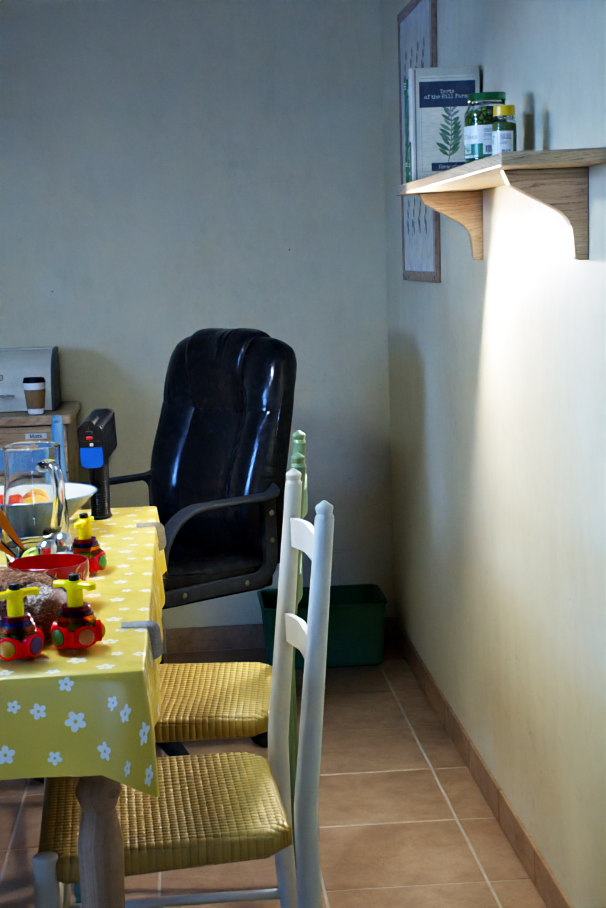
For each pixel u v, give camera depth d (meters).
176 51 4.683
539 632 2.927
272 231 4.775
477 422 3.437
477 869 3.144
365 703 4.296
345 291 4.817
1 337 4.753
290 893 2.562
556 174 2.437
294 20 4.699
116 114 4.693
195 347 4.044
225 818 2.253
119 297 4.765
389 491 4.911
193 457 4.055
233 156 4.736
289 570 2.493
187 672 3.043
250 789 2.365
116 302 4.766
